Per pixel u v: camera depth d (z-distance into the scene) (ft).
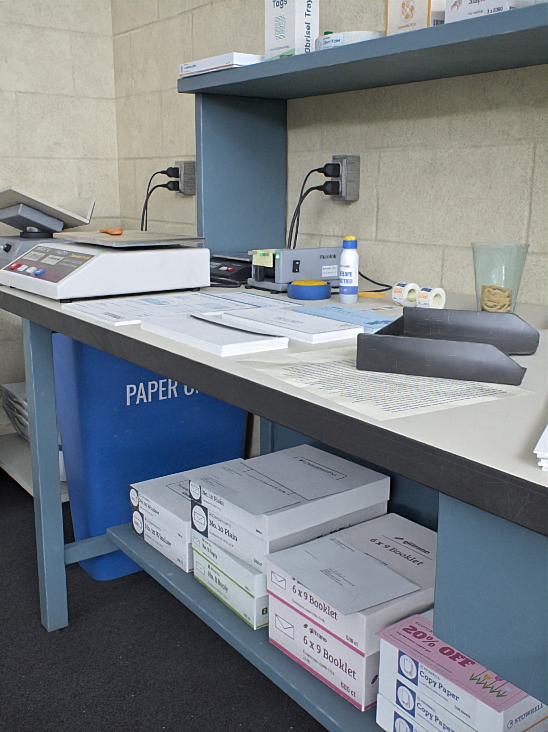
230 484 4.988
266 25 5.289
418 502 5.491
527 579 2.139
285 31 5.150
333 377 2.994
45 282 4.824
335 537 4.709
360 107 5.854
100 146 9.120
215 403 6.984
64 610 5.981
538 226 4.746
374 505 5.109
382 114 5.680
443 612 2.417
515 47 3.986
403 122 5.524
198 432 6.955
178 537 5.425
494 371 2.900
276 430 6.807
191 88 5.867
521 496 1.996
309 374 3.039
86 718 5.074
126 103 8.903
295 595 4.316
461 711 3.423
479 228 5.103
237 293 5.239
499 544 2.202
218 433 7.086
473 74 4.993
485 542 2.243
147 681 5.442
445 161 5.262
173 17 7.842
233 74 5.403
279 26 5.188
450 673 3.468
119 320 4.064
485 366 2.908
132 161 8.969
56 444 5.690
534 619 2.138
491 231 5.030
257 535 4.632
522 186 4.802
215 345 3.375
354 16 5.787
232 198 6.351
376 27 5.622
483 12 3.818
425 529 4.849
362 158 5.905
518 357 3.359
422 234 5.511
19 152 8.607
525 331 3.557
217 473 5.175
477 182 5.071
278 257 5.189
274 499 4.754
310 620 4.239
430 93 5.295
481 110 4.977
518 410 2.576
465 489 2.146
